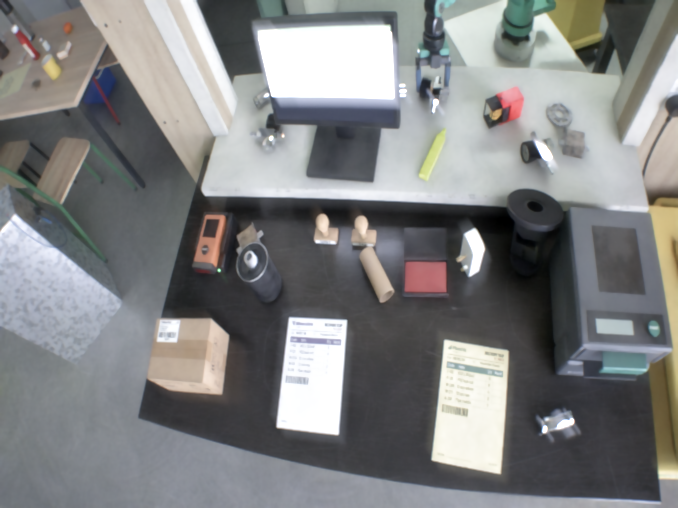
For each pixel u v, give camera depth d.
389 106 0.811
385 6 2.692
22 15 3.655
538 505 1.431
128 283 2.248
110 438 1.902
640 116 0.770
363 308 0.918
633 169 0.817
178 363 0.847
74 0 3.451
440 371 0.830
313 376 0.881
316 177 0.974
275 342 0.930
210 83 0.992
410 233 0.961
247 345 0.941
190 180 2.441
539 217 0.762
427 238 0.947
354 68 0.774
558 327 0.764
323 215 0.945
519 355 0.806
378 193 0.933
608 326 0.630
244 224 1.073
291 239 1.025
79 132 2.941
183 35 0.858
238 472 1.726
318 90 0.829
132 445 1.866
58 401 2.048
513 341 0.819
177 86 0.988
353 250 0.978
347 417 0.834
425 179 0.914
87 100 3.020
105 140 2.140
